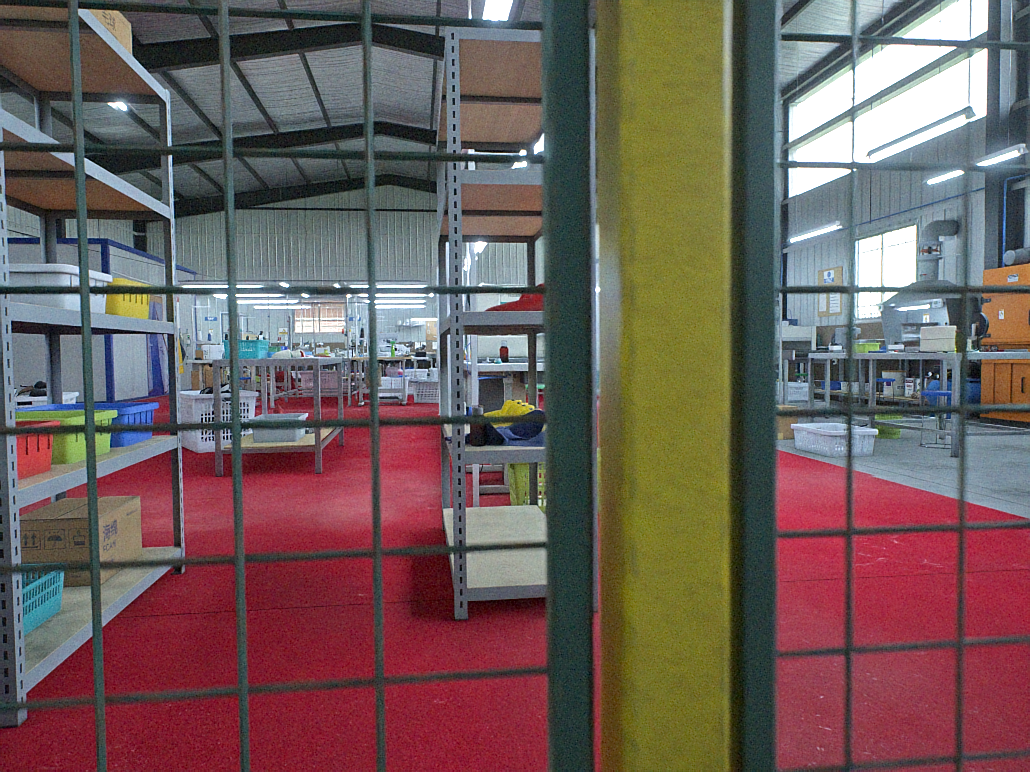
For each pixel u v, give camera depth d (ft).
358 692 5.951
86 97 8.977
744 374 1.147
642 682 1.094
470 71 8.410
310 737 5.263
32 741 5.268
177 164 56.564
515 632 7.182
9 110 46.220
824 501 13.189
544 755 4.990
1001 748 5.029
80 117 1.030
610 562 1.164
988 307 25.252
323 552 1.112
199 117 51.362
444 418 1.125
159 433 26.219
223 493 14.630
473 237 11.270
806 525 11.408
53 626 6.604
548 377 1.121
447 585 8.656
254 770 4.856
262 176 70.418
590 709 1.138
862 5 33.262
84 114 48.648
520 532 9.821
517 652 6.703
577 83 1.092
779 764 4.855
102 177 7.126
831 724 5.364
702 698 1.107
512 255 77.724
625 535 1.090
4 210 5.407
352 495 14.251
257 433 17.463
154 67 39.900
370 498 13.933
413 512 12.658
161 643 7.023
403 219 76.135
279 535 11.158
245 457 19.770
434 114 56.325
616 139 1.087
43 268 6.684
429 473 16.764
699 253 1.076
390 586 8.644
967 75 1.196
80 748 5.163
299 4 38.671
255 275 74.522
